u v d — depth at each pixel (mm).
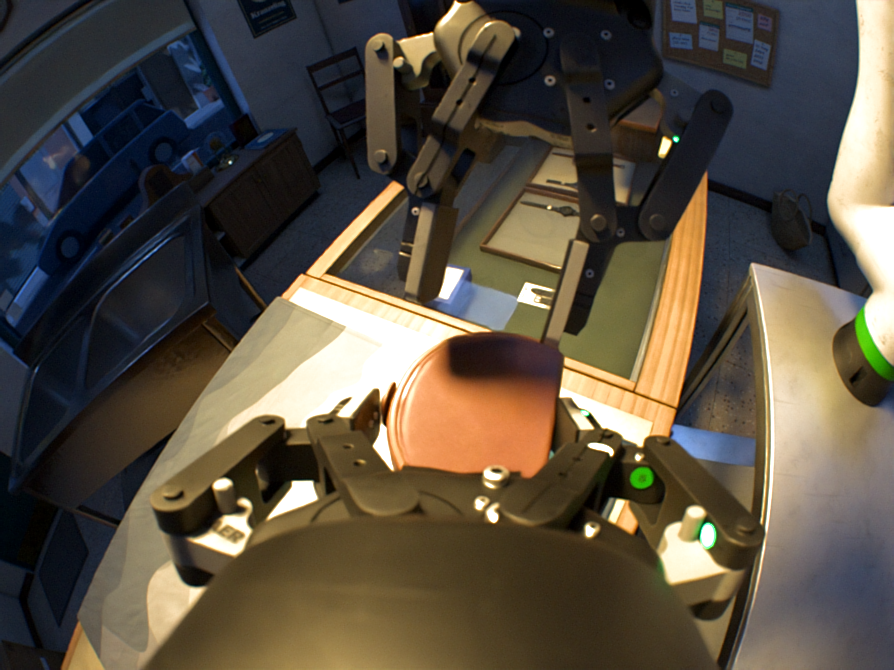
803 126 1124
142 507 435
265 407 496
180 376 923
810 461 322
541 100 105
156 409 932
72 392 1168
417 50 120
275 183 2195
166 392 922
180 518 62
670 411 377
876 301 278
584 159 102
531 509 63
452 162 122
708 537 61
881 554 189
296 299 608
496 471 87
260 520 94
